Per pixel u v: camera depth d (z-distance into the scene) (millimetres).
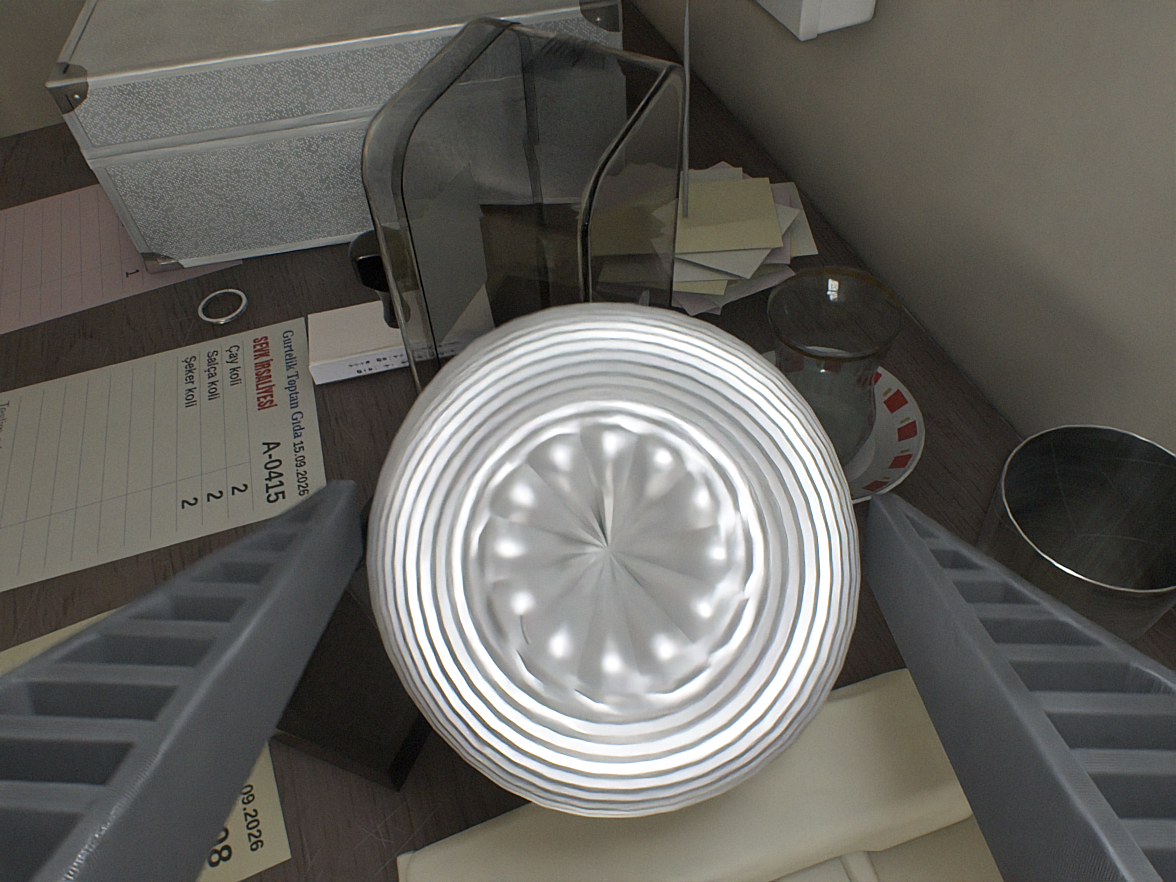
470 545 131
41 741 87
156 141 516
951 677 110
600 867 268
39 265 600
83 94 490
